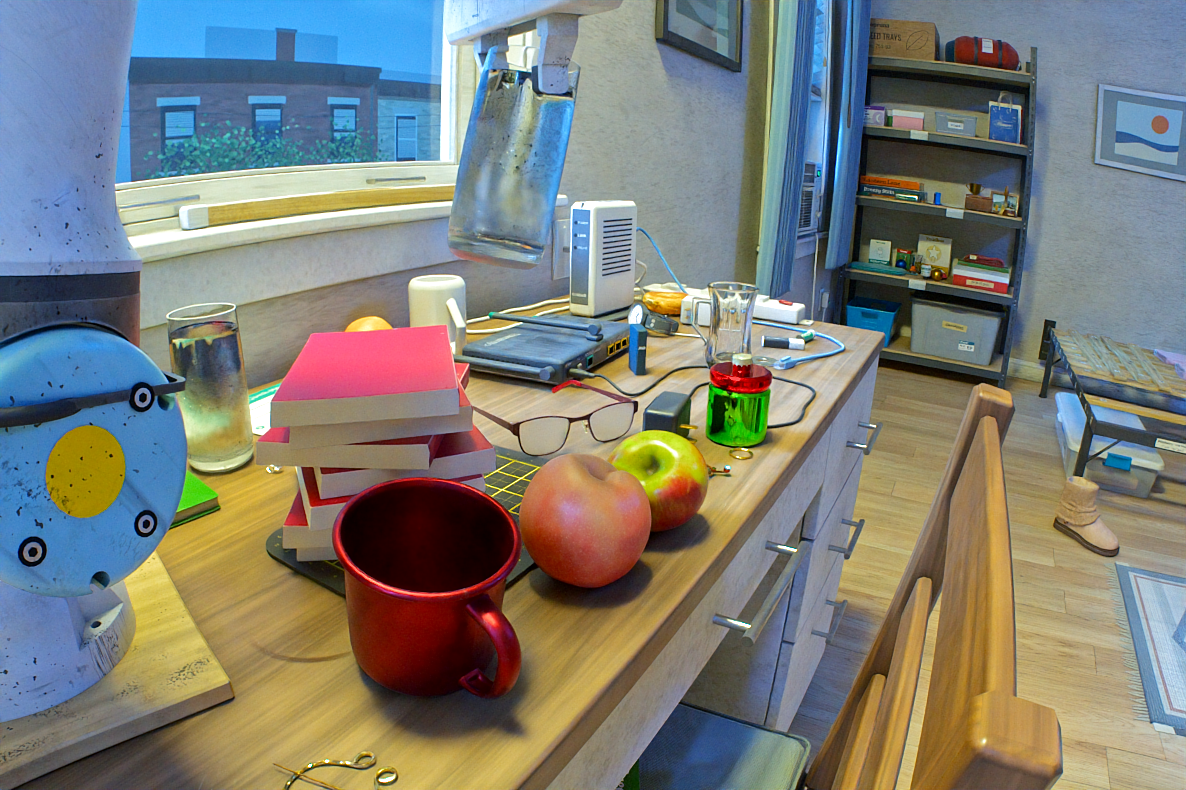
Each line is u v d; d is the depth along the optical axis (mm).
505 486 553
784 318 1173
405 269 974
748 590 603
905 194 3366
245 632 360
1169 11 2685
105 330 195
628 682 371
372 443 416
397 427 422
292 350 839
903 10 3422
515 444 644
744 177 2185
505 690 306
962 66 2994
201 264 682
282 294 794
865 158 3778
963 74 3219
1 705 244
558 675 352
